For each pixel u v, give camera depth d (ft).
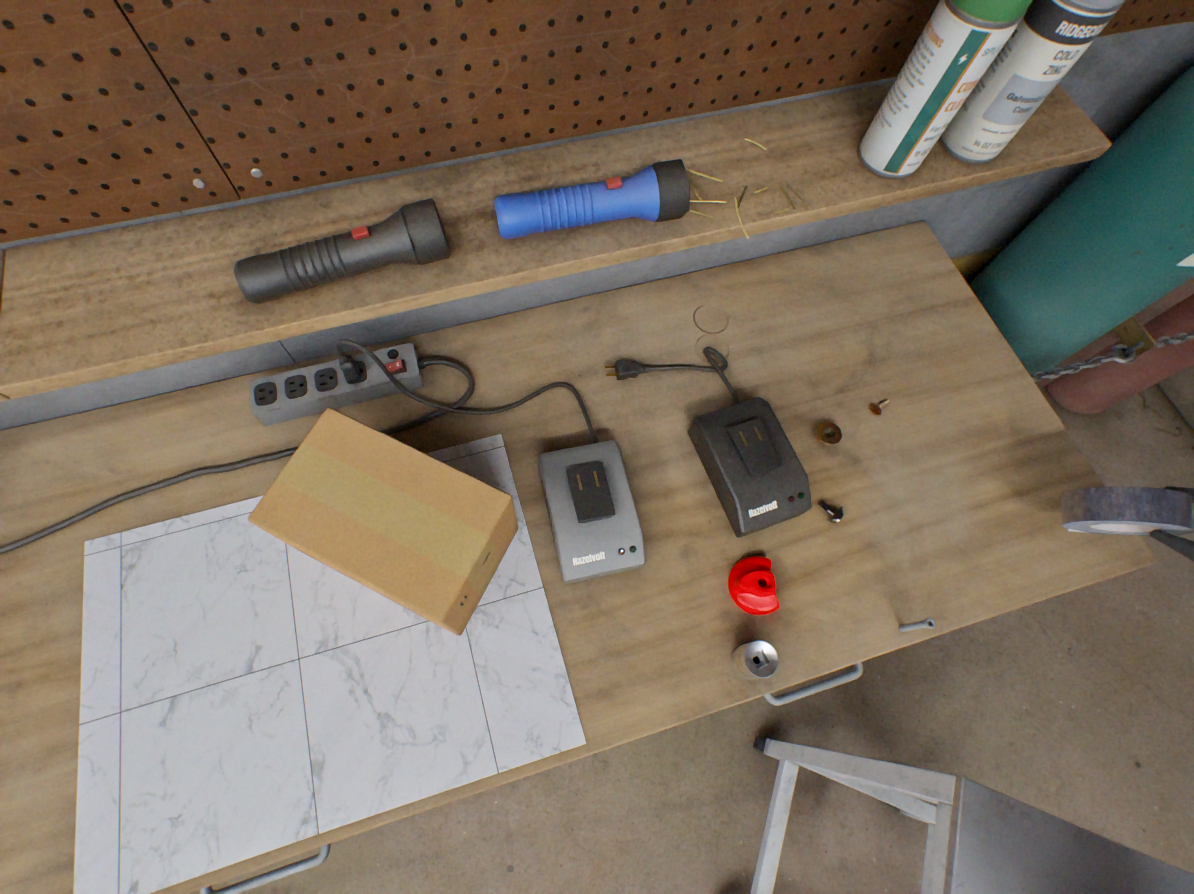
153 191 1.709
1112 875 2.350
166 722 2.125
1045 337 3.418
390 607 2.304
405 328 2.743
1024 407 2.744
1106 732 5.014
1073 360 4.354
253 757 2.090
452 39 1.570
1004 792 4.813
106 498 2.446
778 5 1.752
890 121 1.901
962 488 2.576
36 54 1.346
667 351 2.802
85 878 1.945
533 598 2.334
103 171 1.619
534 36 1.625
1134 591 5.491
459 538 1.983
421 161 1.877
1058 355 3.540
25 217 1.674
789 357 2.811
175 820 2.012
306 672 2.203
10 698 2.148
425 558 1.954
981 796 2.441
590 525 2.275
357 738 2.123
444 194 1.954
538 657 2.249
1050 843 2.386
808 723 4.967
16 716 2.126
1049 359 3.578
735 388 2.735
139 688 2.166
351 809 2.037
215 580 2.324
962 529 2.502
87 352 1.684
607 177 2.005
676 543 2.443
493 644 2.263
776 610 2.348
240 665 2.206
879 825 4.694
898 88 1.839
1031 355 3.568
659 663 2.258
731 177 2.023
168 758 2.082
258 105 1.579
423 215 1.707
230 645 2.232
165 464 2.511
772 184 2.017
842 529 2.487
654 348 2.807
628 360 2.776
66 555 2.351
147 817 2.013
